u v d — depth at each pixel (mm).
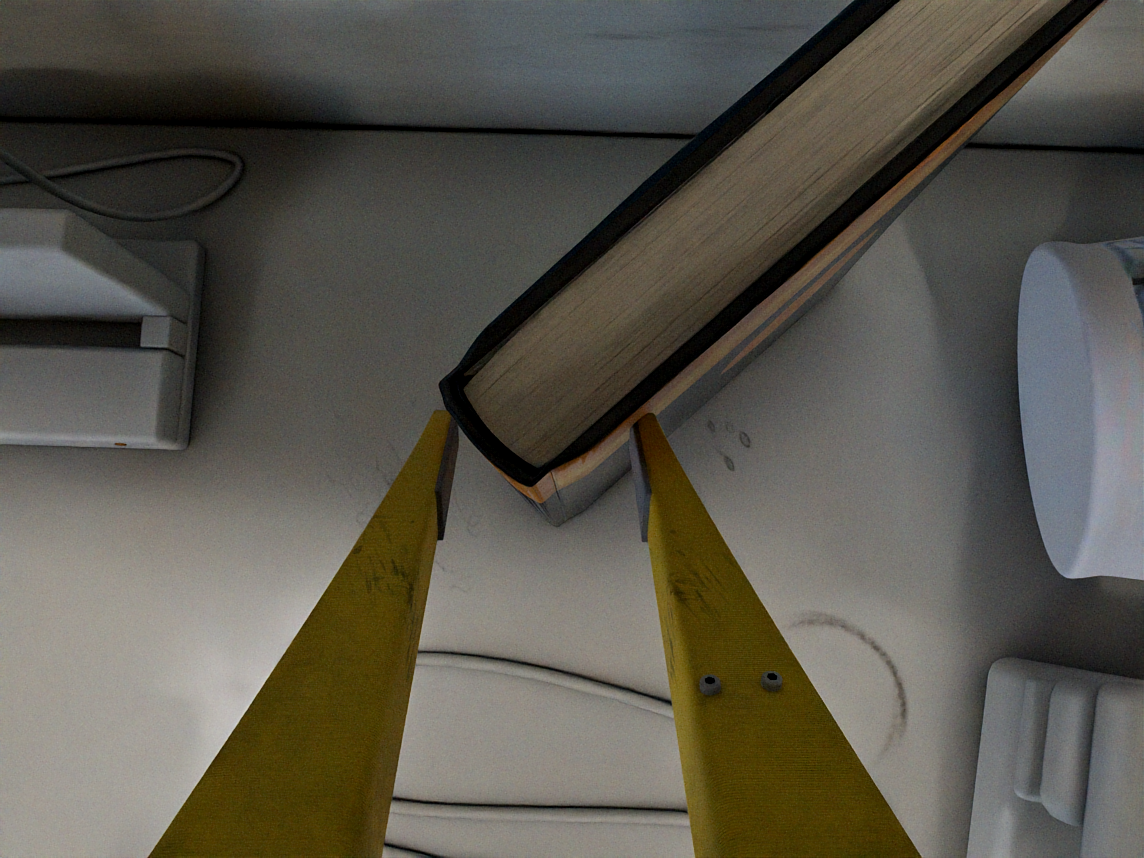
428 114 413
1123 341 276
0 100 412
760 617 132
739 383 405
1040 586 393
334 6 332
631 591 394
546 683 389
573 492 250
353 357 408
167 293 376
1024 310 369
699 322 172
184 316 393
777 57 356
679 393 213
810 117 177
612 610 393
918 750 385
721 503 399
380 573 139
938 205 416
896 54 179
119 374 378
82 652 392
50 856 382
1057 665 373
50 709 389
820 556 396
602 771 385
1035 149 420
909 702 387
